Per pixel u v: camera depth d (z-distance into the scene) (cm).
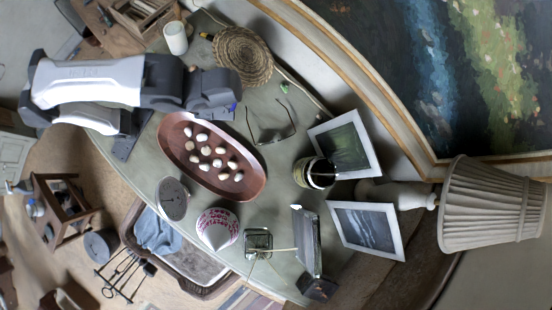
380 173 46.9
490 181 20.6
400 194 48.3
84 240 90.8
